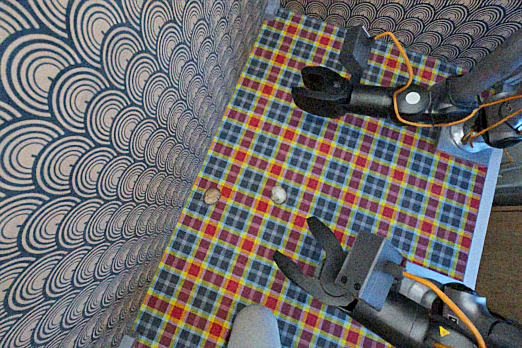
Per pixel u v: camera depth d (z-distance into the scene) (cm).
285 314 60.9
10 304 25.0
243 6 56.4
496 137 55.9
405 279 60.6
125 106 30.8
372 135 69.3
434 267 62.7
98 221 33.8
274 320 57.4
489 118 57.2
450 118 47.6
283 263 38.3
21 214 22.6
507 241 85.4
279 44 74.7
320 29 75.6
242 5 55.6
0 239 21.6
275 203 64.7
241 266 63.0
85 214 30.8
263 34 75.4
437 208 65.4
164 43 33.7
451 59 72.1
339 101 53.2
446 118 47.8
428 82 72.1
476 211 65.2
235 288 62.1
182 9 34.8
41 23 18.7
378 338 59.8
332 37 75.0
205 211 65.6
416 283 59.5
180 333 60.3
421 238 64.1
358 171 67.4
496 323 43.2
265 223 65.0
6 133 19.1
